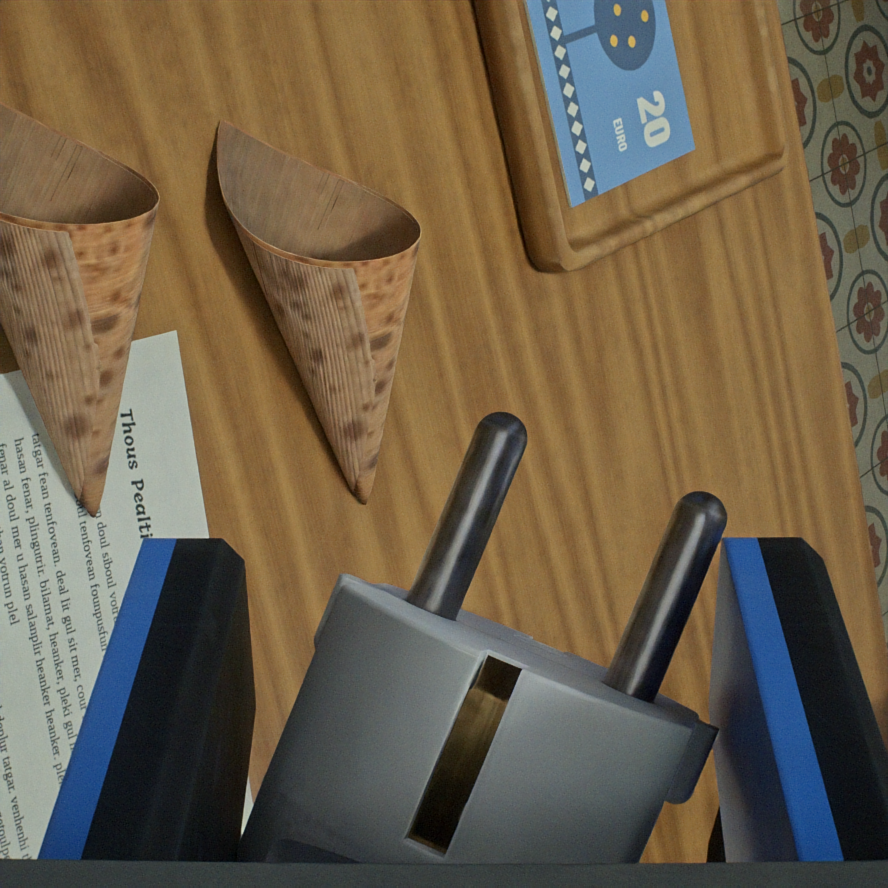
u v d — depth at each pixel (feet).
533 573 2.149
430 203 2.012
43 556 1.678
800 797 0.456
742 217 2.412
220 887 0.375
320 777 0.538
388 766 0.527
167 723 0.489
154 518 1.765
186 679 0.509
